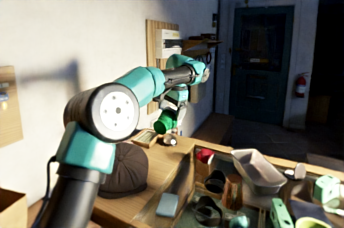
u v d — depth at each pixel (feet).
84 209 0.953
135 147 2.950
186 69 1.965
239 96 12.645
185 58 2.234
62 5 2.592
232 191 2.286
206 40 6.057
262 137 10.441
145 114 4.568
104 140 1.074
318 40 18.641
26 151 2.328
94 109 1.058
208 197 2.349
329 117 13.148
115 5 3.448
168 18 5.155
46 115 2.527
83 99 1.106
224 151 3.564
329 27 18.093
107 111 1.104
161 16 4.836
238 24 12.018
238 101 12.722
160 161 3.248
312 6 10.246
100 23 3.188
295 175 2.721
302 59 10.828
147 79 1.442
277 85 11.622
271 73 11.632
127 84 1.329
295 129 11.383
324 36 18.375
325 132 10.941
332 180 2.514
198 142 3.858
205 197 2.350
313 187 2.473
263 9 11.316
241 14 11.864
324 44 18.471
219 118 9.062
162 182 2.769
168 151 3.539
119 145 2.933
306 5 10.359
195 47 7.112
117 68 3.615
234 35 12.210
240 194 2.297
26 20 2.215
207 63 8.044
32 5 2.256
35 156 2.428
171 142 3.673
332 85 19.047
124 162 2.660
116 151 2.812
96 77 3.207
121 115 1.170
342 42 17.829
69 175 0.967
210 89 9.383
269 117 12.040
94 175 1.014
